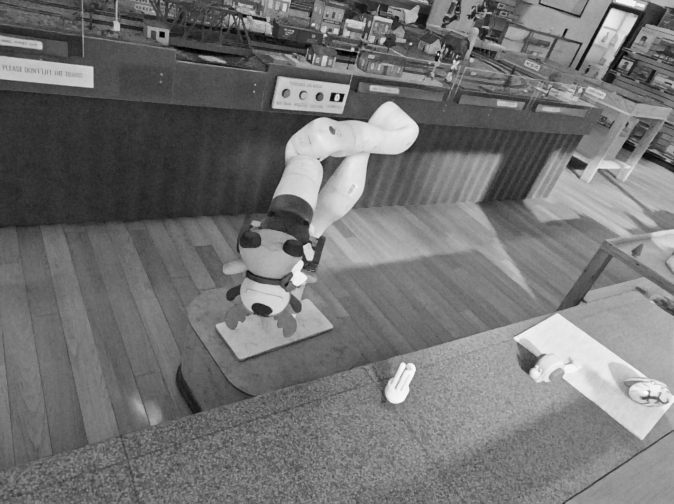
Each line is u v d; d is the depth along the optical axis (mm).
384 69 2469
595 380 1253
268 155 2406
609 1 8571
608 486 983
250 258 688
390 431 947
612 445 1081
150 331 1758
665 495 1004
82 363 1573
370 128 1024
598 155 4740
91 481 725
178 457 790
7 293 1729
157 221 2336
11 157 1825
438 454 933
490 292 2625
